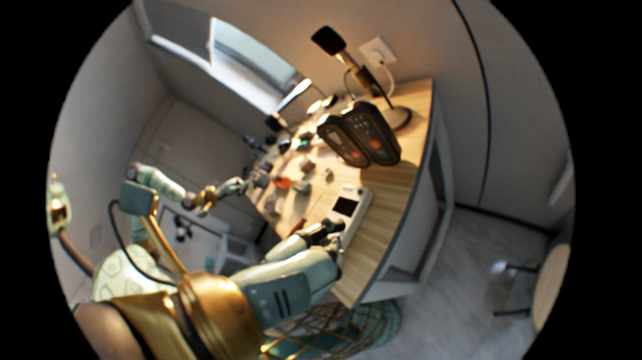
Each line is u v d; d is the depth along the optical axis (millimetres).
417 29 149
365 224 253
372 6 146
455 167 498
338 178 370
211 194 369
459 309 419
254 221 2609
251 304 68
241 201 2426
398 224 208
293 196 500
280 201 515
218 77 798
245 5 201
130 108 711
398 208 219
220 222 2216
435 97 273
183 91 1209
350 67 226
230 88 878
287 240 113
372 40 243
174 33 312
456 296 480
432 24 107
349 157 304
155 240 52
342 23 239
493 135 223
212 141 1979
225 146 2109
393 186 243
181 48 497
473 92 187
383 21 180
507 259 293
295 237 117
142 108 958
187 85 1012
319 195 395
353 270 226
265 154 1220
